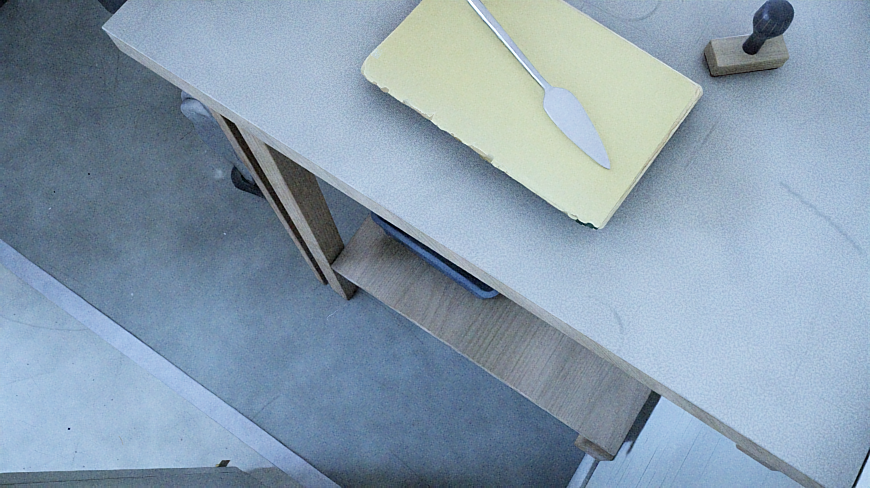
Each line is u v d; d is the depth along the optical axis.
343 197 1.507
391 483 1.318
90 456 1.334
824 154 0.550
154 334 1.410
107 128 1.560
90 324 1.414
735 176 0.544
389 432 1.348
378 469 1.326
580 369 1.112
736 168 0.546
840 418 0.485
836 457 0.477
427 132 0.556
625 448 1.121
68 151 1.542
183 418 1.357
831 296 0.513
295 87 0.570
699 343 0.502
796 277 0.518
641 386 1.103
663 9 0.594
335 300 1.433
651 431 1.035
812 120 0.560
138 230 1.482
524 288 0.515
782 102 0.565
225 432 1.348
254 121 0.560
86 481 0.713
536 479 1.321
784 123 0.559
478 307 1.144
